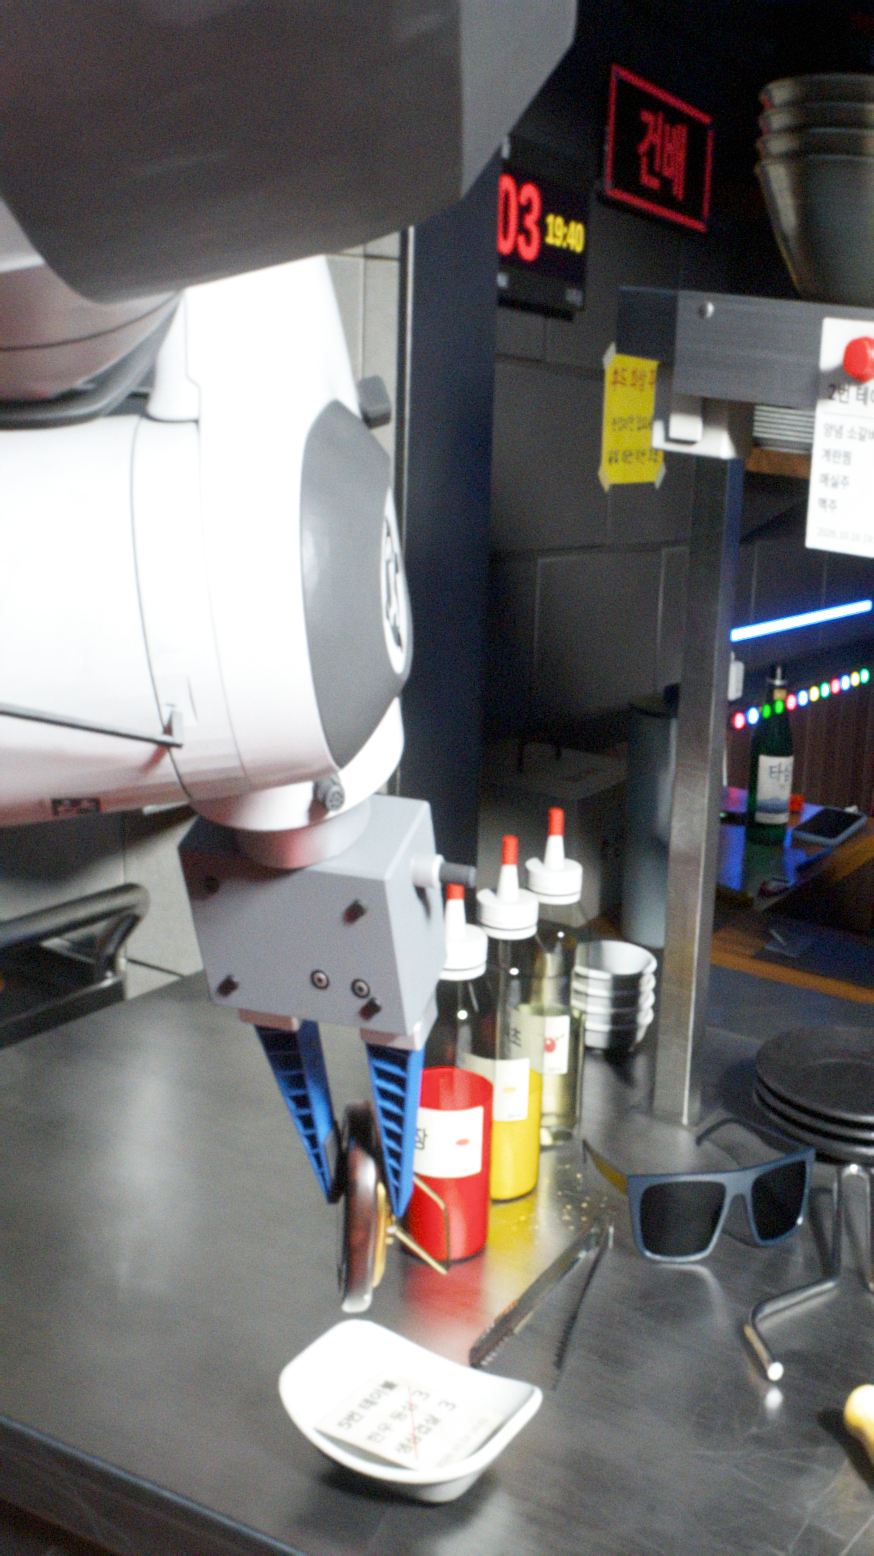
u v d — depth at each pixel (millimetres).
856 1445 851
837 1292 999
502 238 1809
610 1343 915
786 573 2954
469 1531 752
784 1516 789
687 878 1177
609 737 2342
